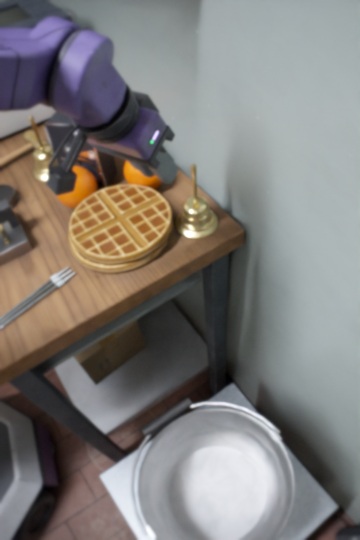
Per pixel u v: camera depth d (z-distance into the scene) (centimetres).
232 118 56.8
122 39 72.5
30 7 77.3
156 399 111.7
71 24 28.9
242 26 44.7
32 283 58.7
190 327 127.1
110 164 71.3
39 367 66.9
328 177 46.9
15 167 76.2
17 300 56.6
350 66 35.9
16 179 73.8
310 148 46.8
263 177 58.2
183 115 68.4
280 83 45.0
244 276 82.0
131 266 60.2
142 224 62.6
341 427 80.2
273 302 76.9
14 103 26.6
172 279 63.3
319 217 52.2
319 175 48.0
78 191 64.1
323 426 88.2
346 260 52.1
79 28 30.0
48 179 37.6
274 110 48.4
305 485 79.7
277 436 63.2
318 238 54.8
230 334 109.8
